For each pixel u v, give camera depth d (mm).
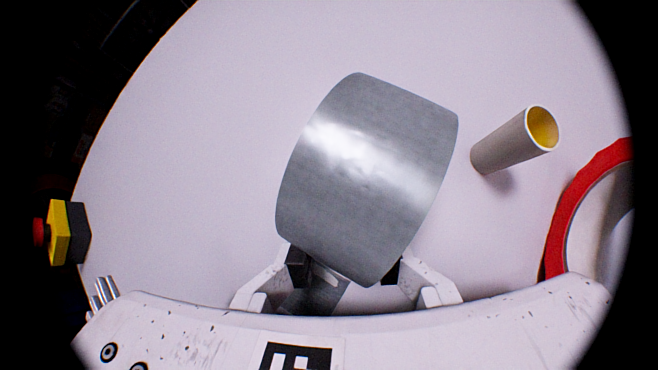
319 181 52
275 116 148
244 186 143
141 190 166
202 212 147
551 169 106
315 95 144
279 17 166
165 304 57
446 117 54
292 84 150
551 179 105
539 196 105
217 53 173
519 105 116
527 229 104
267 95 152
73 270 1276
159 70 192
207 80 169
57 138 1036
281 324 52
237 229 139
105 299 136
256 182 142
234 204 143
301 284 92
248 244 136
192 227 147
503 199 111
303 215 57
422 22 139
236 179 146
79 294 989
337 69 145
